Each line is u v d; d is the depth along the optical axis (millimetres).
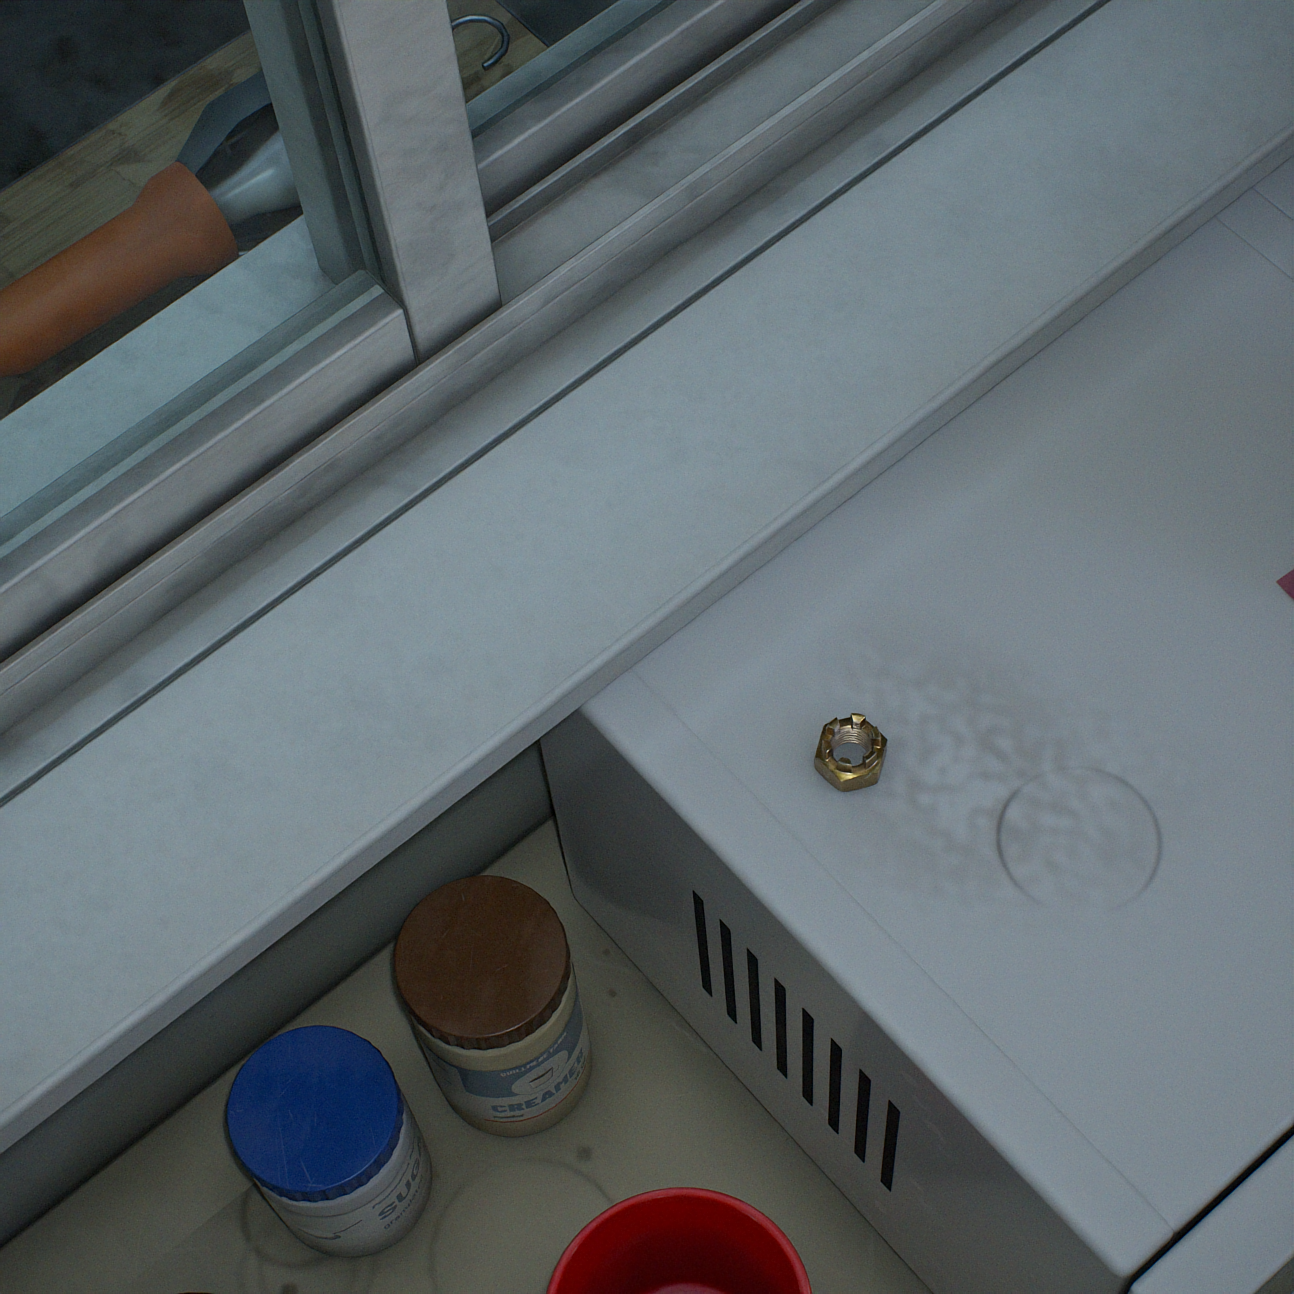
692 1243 1042
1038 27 993
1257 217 1004
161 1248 1103
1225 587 924
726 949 967
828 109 955
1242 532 935
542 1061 1040
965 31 985
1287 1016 844
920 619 926
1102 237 942
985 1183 871
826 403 914
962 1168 884
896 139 971
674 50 938
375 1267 1094
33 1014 818
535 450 912
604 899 1100
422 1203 1093
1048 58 986
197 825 847
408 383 889
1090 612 923
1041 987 855
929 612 927
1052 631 920
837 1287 1078
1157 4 996
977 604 927
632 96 941
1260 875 869
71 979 823
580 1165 1110
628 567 886
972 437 962
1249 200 1008
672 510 896
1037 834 882
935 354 921
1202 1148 824
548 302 914
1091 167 958
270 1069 1023
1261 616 918
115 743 864
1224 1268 807
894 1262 1081
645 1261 1050
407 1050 1141
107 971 824
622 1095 1125
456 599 884
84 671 875
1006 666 914
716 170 930
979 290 934
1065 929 864
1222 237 1001
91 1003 819
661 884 990
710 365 925
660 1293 1073
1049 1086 838
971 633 922
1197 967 855
